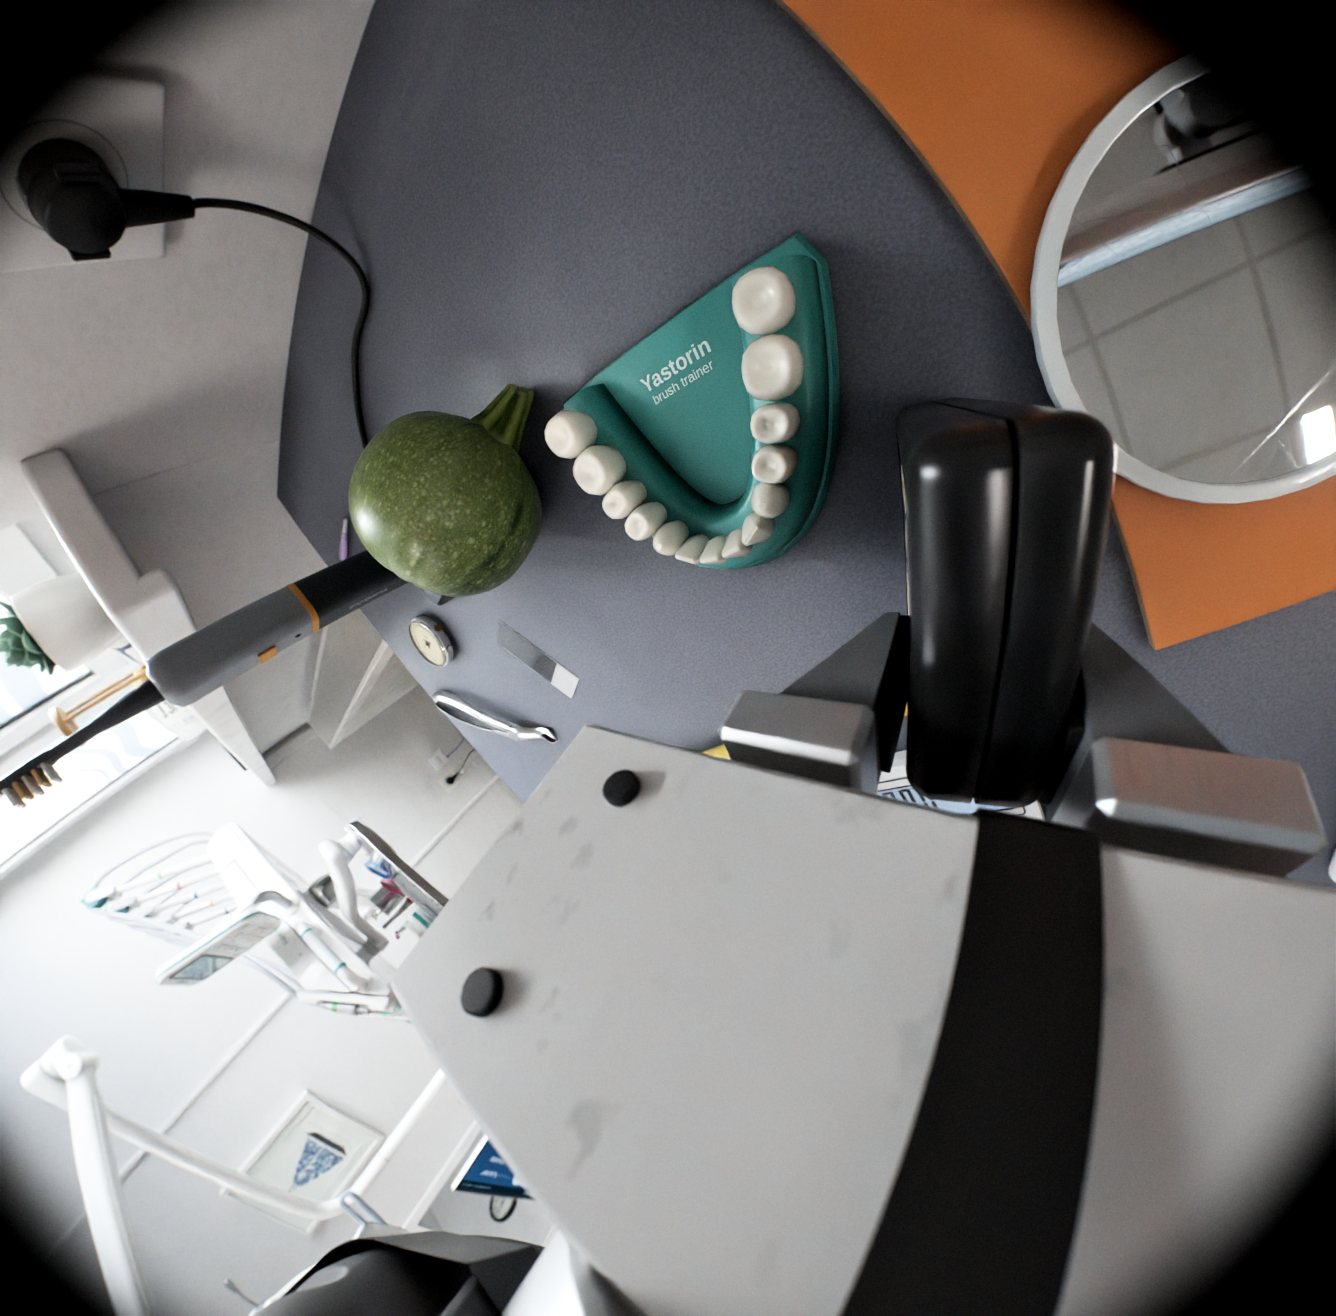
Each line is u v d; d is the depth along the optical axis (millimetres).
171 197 101
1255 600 85
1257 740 104
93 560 174
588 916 50
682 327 129
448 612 329
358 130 131
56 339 122
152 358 173
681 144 100
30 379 124
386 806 1769
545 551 238
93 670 582
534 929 52
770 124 88
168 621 224
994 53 52
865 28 60
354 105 123
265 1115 1079
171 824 1194
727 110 89
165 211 102
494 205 135
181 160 103
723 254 117
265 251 171
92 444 182
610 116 101
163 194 98
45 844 875
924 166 79
